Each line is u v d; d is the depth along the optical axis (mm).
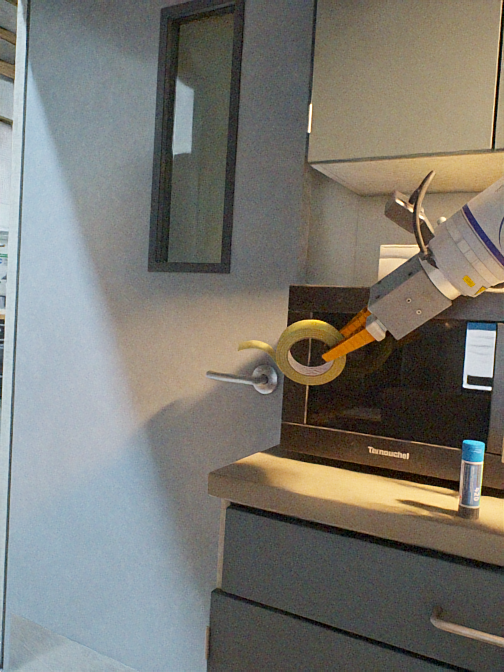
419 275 706
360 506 767
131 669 1518
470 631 692
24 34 1750
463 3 973
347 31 1067
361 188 1303
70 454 1623
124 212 1518
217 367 1380
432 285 709
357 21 1058
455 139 981
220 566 920
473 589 726
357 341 768
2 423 1831
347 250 1406
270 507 827
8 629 1759
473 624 726
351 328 810
